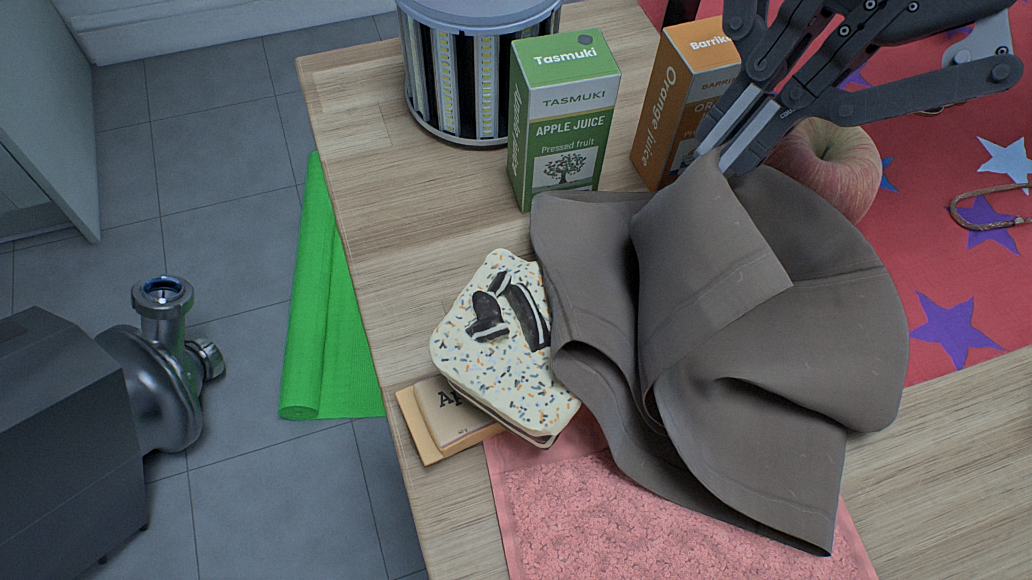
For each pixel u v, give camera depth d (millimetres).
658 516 344
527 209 438
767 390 357
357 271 414
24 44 1379
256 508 1220
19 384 905
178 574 1161
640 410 345
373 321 397
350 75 497
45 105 1398
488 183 452
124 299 1421
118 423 1013
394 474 1260
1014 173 473
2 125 1191
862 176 380
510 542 335
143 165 1600
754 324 376
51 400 910
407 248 424
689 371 373
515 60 366
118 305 1414
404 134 471
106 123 1661
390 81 496
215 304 1423
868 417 350
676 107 387
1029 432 378
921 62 526
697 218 280
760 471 345
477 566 332
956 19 235
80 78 1648
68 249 1477
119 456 1033
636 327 342
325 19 1858
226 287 1444
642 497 348
